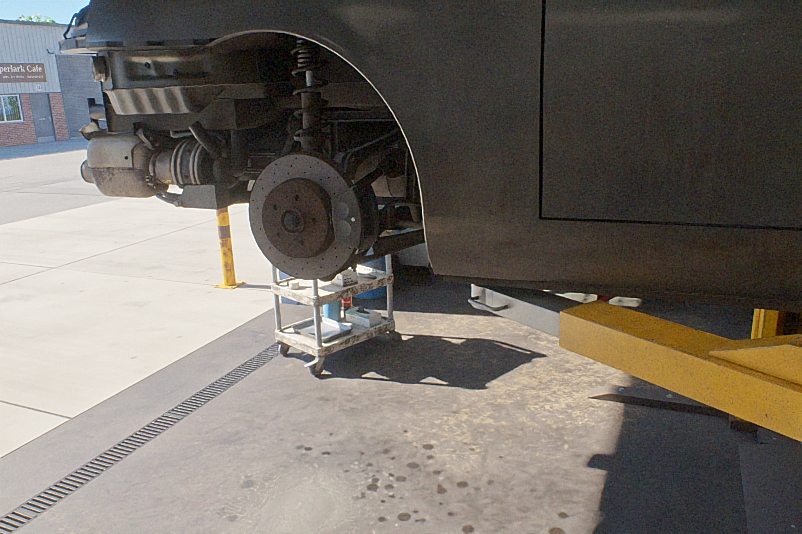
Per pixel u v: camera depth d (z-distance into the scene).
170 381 4.090
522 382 3.906
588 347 1.307
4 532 2.687
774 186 1.155
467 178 1.351
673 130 1.180
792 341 1.004
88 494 2.938
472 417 3.516
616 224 1.279
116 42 1.654
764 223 1.175
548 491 2.850
